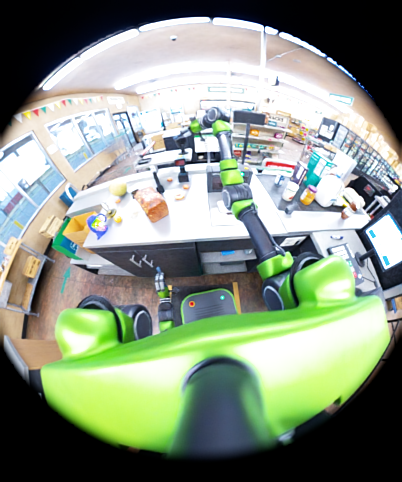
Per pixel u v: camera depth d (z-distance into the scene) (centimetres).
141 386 5.8
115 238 59.5
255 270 112.5
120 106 331.3
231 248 66.2
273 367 6.2
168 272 104.2
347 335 5.5
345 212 50.3
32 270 105.6
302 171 62.2
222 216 61.8
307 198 60.5
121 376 6.1
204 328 10.6
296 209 62.5
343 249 40.3
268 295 25.2
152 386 5.9
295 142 516.3
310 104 383.3
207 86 428.8
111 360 7.1
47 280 130.1
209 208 69.2
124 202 77.2
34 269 110.3
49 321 91.0
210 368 6.1
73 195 214.3
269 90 396.9
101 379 5.5
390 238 17.8
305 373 5.0
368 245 40.0
